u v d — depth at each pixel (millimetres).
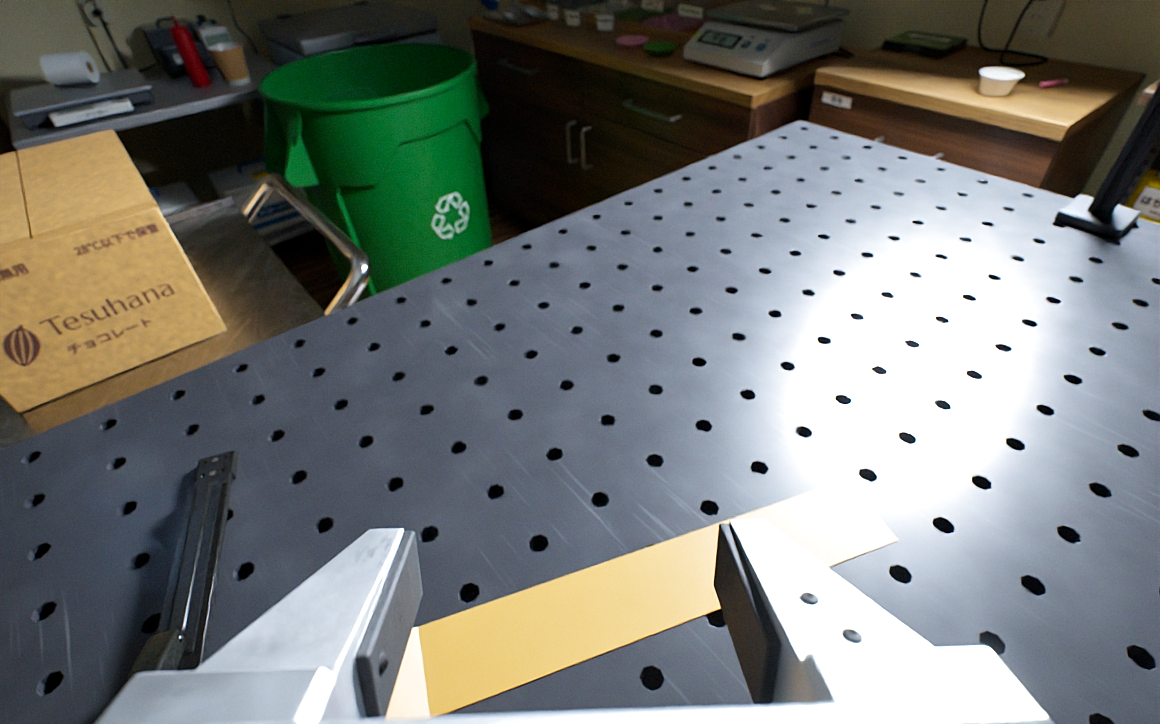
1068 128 1013
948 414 441
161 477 427
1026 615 326
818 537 367
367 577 89
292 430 458
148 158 2307
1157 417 434
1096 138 1186
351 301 766
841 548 361
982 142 1126
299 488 415
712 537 371
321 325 560
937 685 66
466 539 378
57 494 420
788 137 864
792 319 536
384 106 1527
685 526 378
